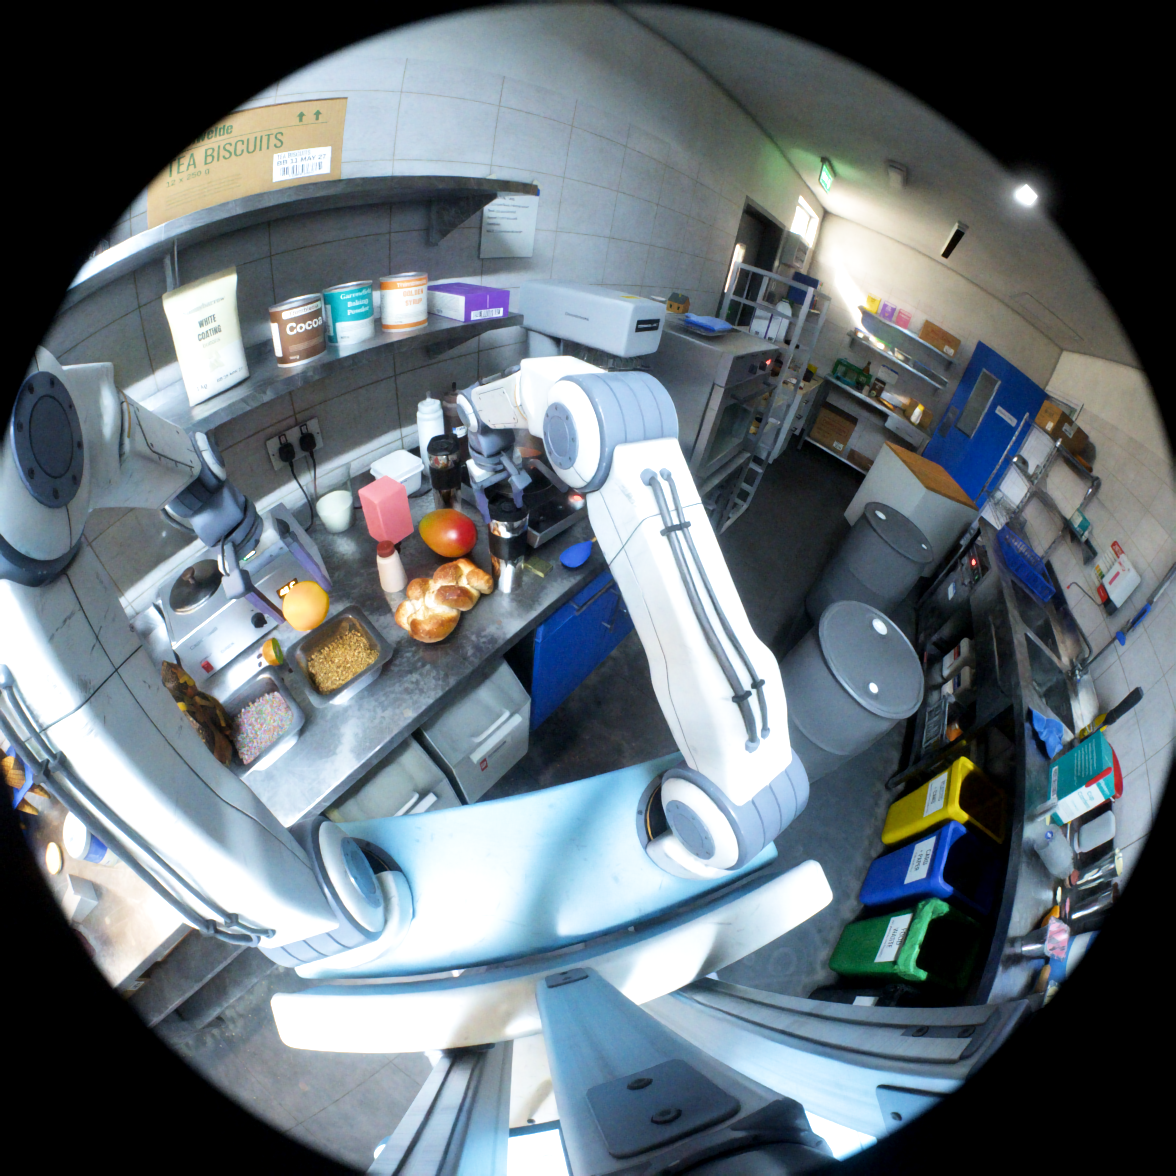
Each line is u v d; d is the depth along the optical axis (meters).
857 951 0.963
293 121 0.192
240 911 0.124
